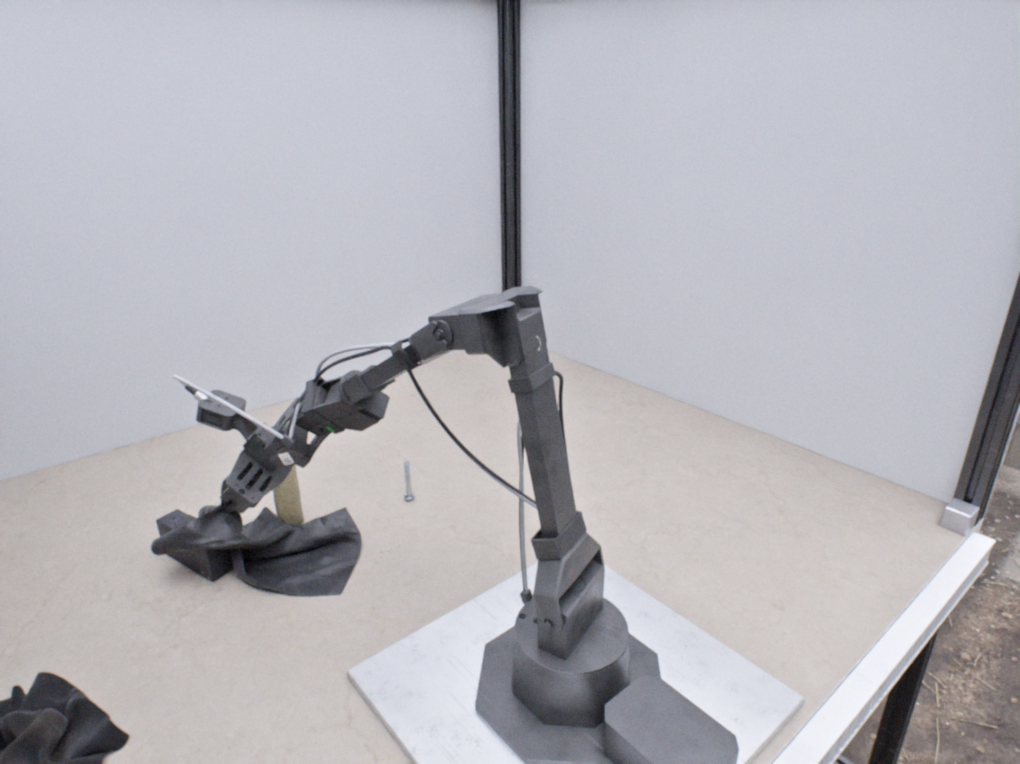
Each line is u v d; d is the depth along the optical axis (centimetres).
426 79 146.4
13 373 112.4
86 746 65.6
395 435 131.2
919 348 105.3
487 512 106.2
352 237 145.9
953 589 89.3
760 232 121.1
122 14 107.8
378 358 159.6
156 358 126.6
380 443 128.1
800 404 123.8
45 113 105.0
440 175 156.0
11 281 108.5
